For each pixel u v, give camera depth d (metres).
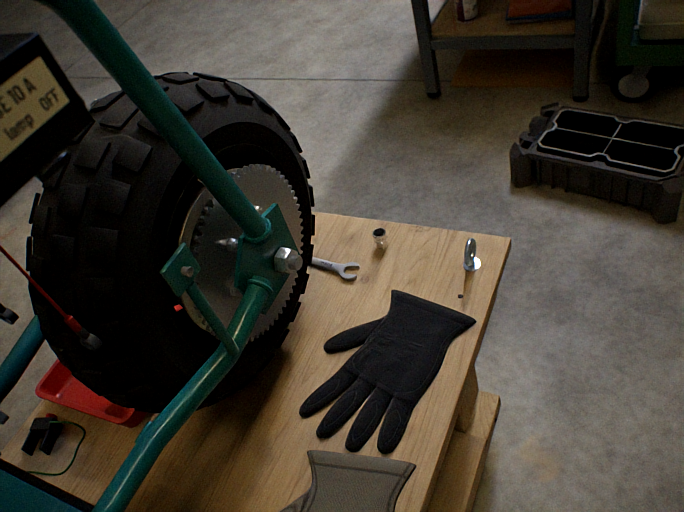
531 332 1.200
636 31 1.588
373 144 1.791
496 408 0.994
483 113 1.761
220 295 0.558
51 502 0.441
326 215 0.923
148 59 2.694
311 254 0.754
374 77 2.069
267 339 0.673
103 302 0.473
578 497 0.962
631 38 1.448
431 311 0.732
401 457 0.620
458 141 1.697
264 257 0.563
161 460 0.690
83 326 0.484
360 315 0.767
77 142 0.492
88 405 0.770
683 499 0.921
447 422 0.634
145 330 0.501
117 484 0.442
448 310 0.726
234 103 0.574
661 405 1.032
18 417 1.385
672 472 0.952
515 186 1.504
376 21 2.375
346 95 2.031
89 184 0.473
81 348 0.492
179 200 0.514
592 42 1.881
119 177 0.477
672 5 1.438
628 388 1.068
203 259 0.529
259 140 0.607
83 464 0.713
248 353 0.644
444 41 1.723
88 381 0.523
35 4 3.823
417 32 1.733
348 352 0.731
